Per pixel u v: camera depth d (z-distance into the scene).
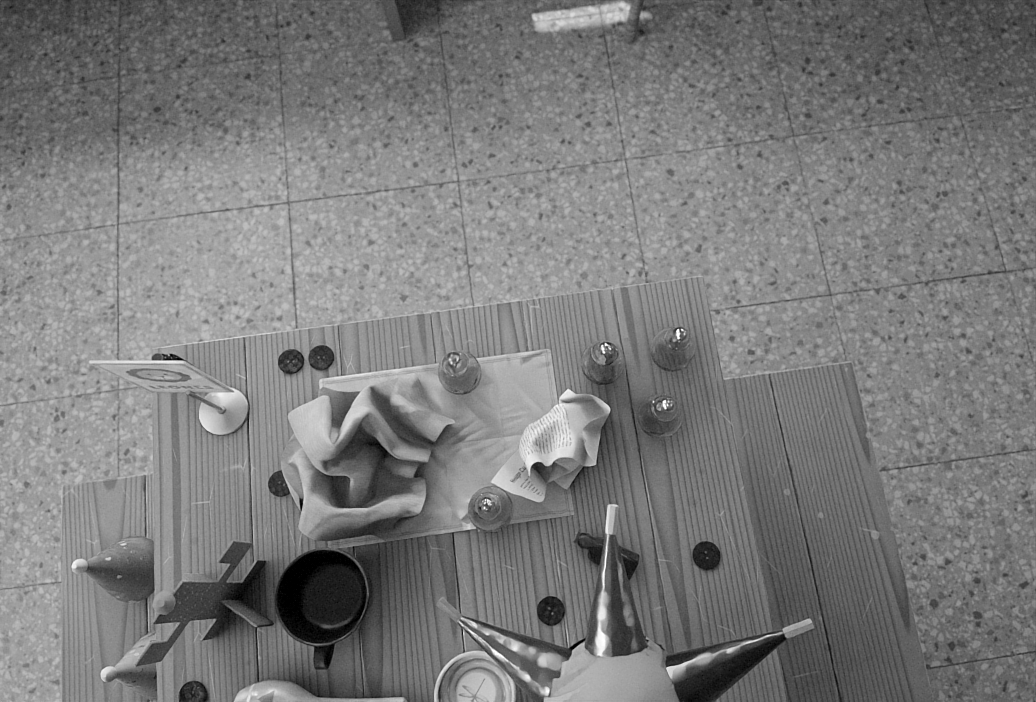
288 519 1.072
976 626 1.720
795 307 1.904
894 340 1.880
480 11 2.124
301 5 2.139
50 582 1.781
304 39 2.113
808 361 1.871
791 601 1.310
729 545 1.052
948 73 2.051
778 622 1.303
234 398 1.108
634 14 2.012
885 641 1.292
